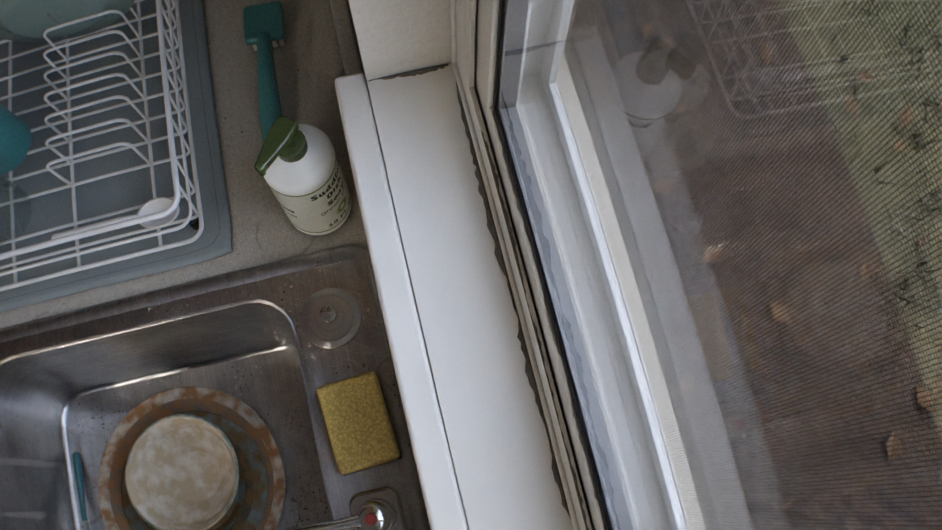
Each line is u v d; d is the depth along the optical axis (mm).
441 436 639
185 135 933
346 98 721
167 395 1010
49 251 893
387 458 805
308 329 863
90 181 894
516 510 623
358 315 869
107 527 961
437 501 625
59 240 766
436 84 725
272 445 993
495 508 623
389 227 687
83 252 814
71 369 944
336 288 878
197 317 884
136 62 962
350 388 824
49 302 879
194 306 876
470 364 655
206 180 917
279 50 968
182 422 963
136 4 986
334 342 859
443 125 713
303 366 859
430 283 673
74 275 885
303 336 868
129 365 983
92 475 999
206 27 979
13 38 889
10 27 833
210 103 944
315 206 816
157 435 963
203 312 877
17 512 856
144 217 772
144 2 987
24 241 897
